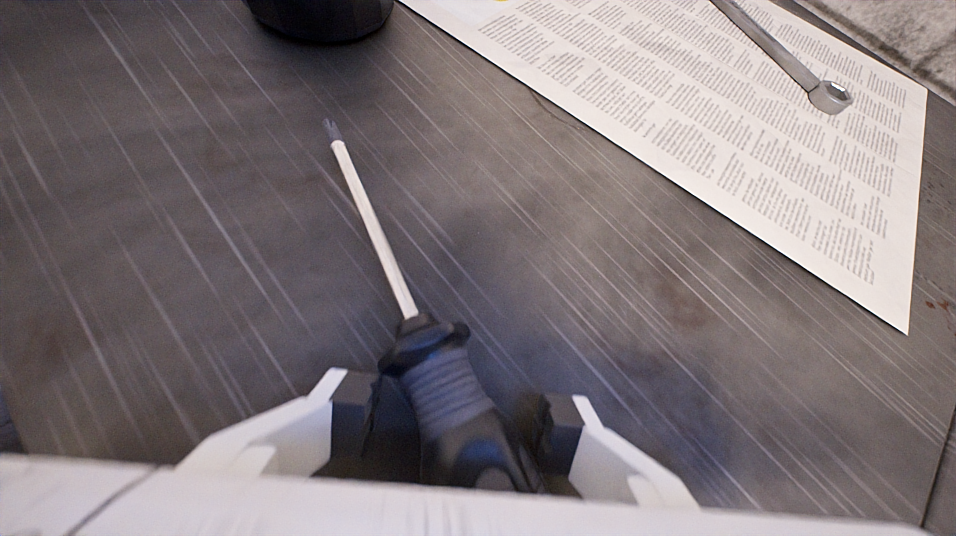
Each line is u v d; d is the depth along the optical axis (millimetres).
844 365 154
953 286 190
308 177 145
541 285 143
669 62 235
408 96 177
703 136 206
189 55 162
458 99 183
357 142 158
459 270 139
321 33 171
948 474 140
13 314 105
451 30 206
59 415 97
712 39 260
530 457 98
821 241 184
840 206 200
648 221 170
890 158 233
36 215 119
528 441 116
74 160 130
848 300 171
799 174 207
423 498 52
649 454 122
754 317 156
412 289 132
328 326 121
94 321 108
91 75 148
